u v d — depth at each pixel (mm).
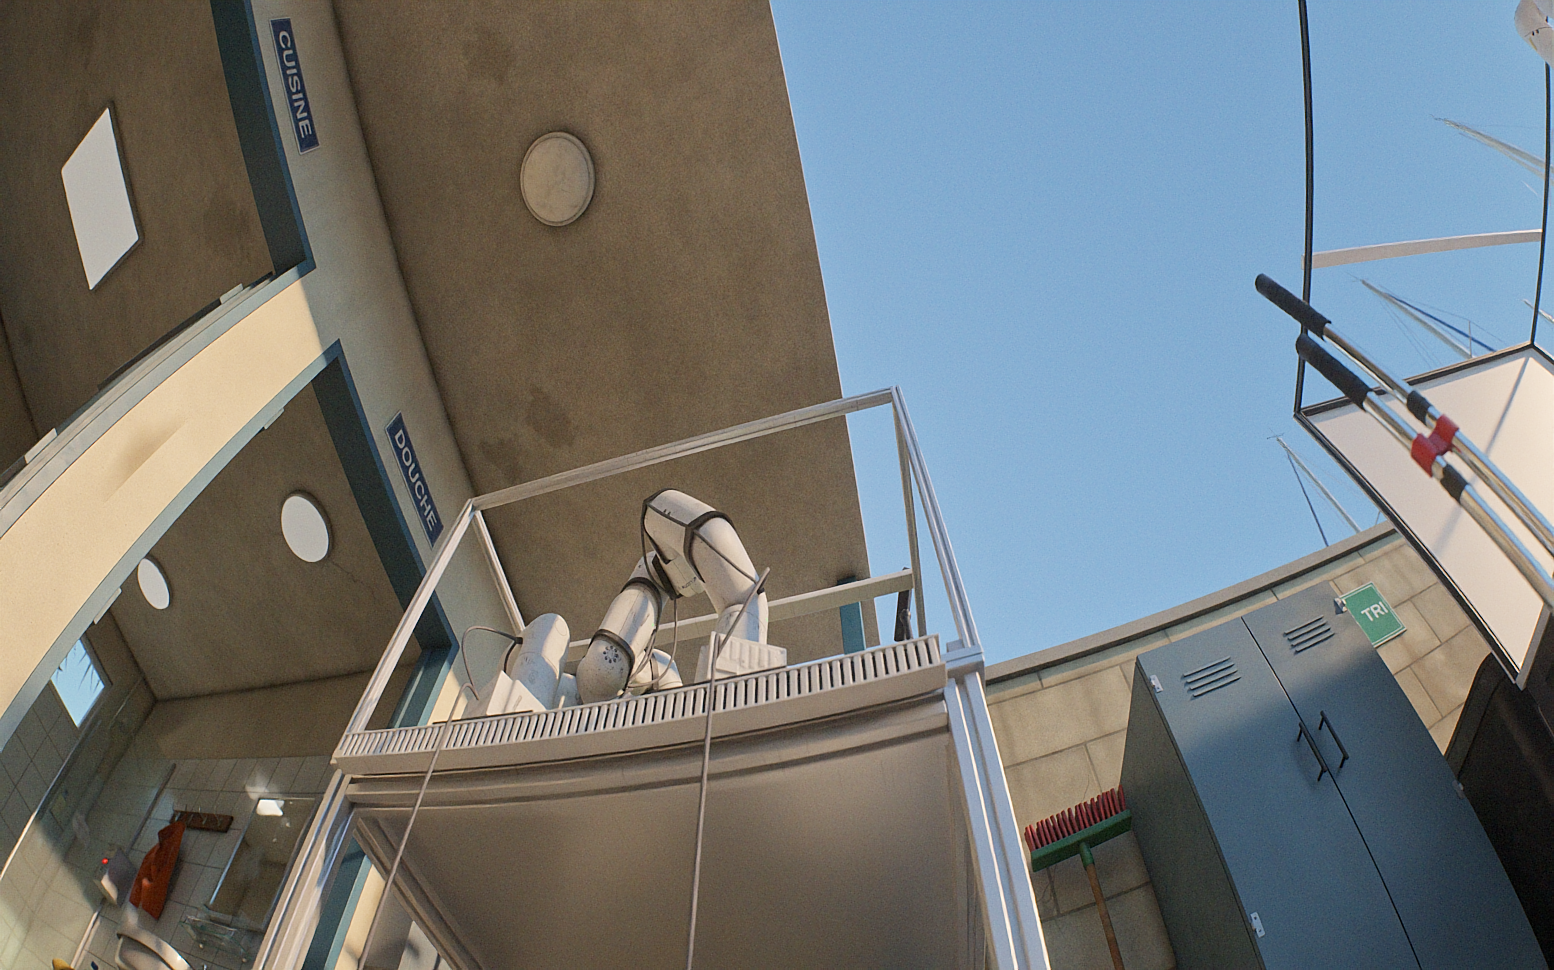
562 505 2654
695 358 2408
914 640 770
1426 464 358
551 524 2690
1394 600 1813
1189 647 1556
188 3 1751
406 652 2975
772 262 2268
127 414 1041
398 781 859
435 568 1260
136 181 2025
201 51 1844
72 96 1802
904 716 746
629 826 889
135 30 1748
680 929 993
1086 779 1885
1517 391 1315
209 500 2677
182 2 1744
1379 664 1239
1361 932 837
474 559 2562
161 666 3203
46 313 2236
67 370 2378
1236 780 1231
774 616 1562
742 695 777
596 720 805
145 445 1092
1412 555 1905
